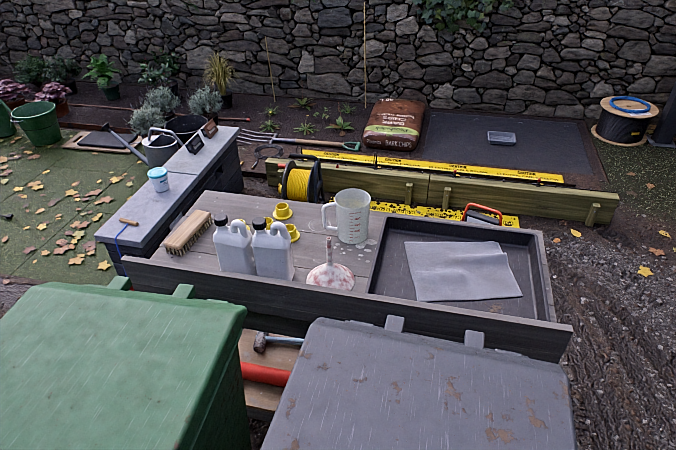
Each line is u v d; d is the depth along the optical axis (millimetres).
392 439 789
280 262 1311
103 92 4511
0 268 2682
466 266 1394
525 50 3822
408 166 3360
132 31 4546
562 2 3586
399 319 1035
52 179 3424
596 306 2356
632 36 3600
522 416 815
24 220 3039
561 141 3702
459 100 4154
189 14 4323
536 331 1126
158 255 1481
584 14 3617
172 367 910
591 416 1900
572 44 3721
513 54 3876
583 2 3552
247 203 1694
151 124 3602
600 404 1940
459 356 914
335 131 3930
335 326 987
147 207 2340
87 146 3756
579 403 1946
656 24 3523
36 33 4783
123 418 831
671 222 2869
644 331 2228
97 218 3023
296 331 1412
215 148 2802
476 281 1351
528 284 1342
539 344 1150
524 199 2892
